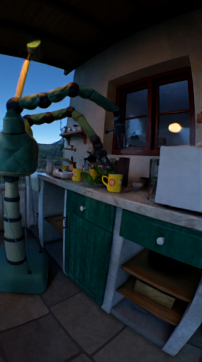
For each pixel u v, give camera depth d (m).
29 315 0.611
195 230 0.436
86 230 0.878
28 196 1.810
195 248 0.422
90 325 0.618
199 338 0.427
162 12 0.972
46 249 1.418
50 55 1.972
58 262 1.221
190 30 0.868
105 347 0.464
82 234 0.906
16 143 0.773
